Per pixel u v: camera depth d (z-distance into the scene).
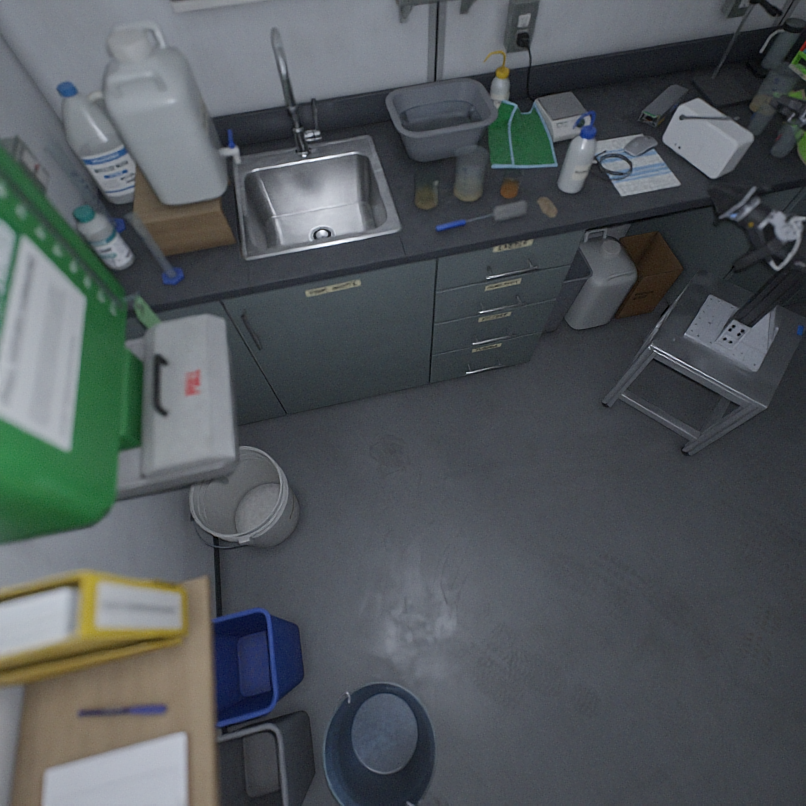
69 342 0.740
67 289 0.767
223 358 0.969
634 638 1.593
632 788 1.407
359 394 1.895
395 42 1.331
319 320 1.417
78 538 0.995
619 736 1.467
